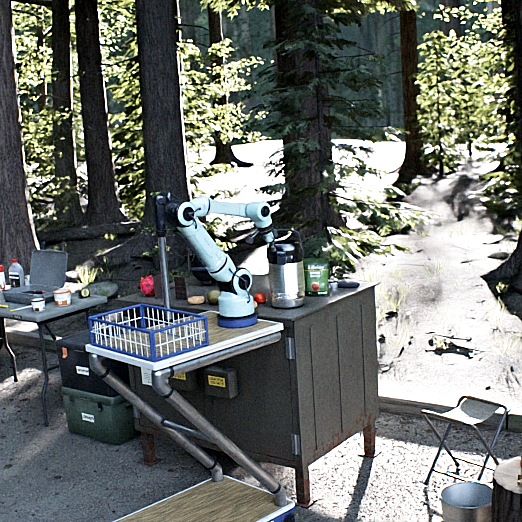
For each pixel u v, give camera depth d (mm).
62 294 5128
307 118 7538
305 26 6971
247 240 3448
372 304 4238
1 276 5826
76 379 4850
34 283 5582
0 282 5828
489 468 3886
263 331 3374
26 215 9759
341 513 3727
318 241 7048
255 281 4506
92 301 5263
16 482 4268
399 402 4911
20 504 3997
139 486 4154
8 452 4697
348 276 6931
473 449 4306
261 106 7252
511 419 4487
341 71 7307
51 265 5491
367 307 4196
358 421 4182
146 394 4324
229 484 3806
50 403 5554
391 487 3953
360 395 4184
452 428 4636
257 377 3841
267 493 3684
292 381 3720
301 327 3705
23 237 9745
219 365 3972
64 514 3873
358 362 4148
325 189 6937
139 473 4326
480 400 3940
